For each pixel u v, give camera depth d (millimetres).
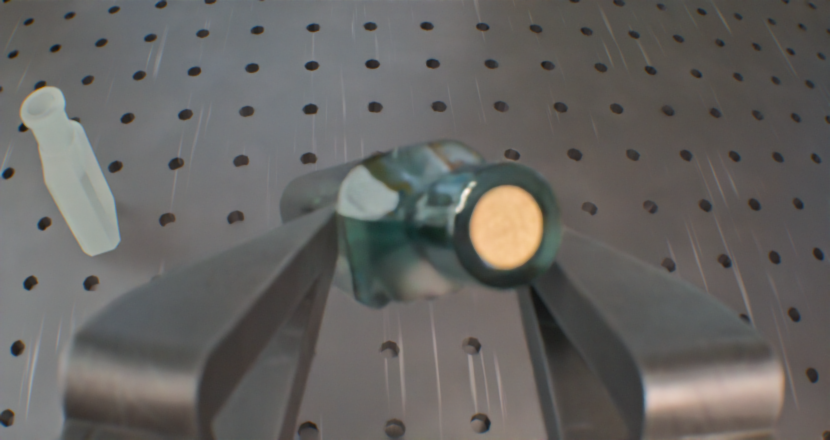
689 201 484
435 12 593
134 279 421
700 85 564
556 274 107
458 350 407
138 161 478
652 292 92
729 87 567
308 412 379
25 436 350
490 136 509
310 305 126
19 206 448
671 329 79
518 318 421
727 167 508
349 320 415
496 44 572
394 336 410
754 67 589
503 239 105
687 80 566
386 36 570
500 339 412
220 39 560
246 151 488
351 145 496
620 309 87
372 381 392
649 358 73
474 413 384
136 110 508
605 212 473
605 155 505
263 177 475
